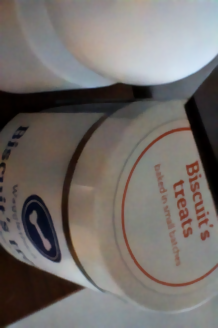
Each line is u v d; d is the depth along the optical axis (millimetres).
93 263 278
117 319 574
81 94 402
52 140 310
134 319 550
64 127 311
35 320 725
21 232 326
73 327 652
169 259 290
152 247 284
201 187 297
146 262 283
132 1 243
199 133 67
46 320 701
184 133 290
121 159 273
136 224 279
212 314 461
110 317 583
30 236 319
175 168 288
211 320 464
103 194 270
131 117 278
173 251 291
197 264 299
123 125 277
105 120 290
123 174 274
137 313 543
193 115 71
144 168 279
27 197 313
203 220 299
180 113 289
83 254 283
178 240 292
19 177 321
